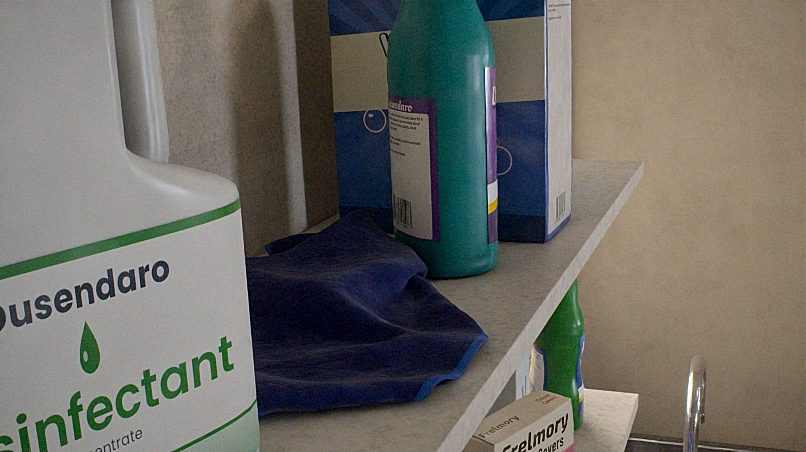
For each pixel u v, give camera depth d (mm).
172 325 349
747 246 1887
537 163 758
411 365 518
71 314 314
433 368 514
